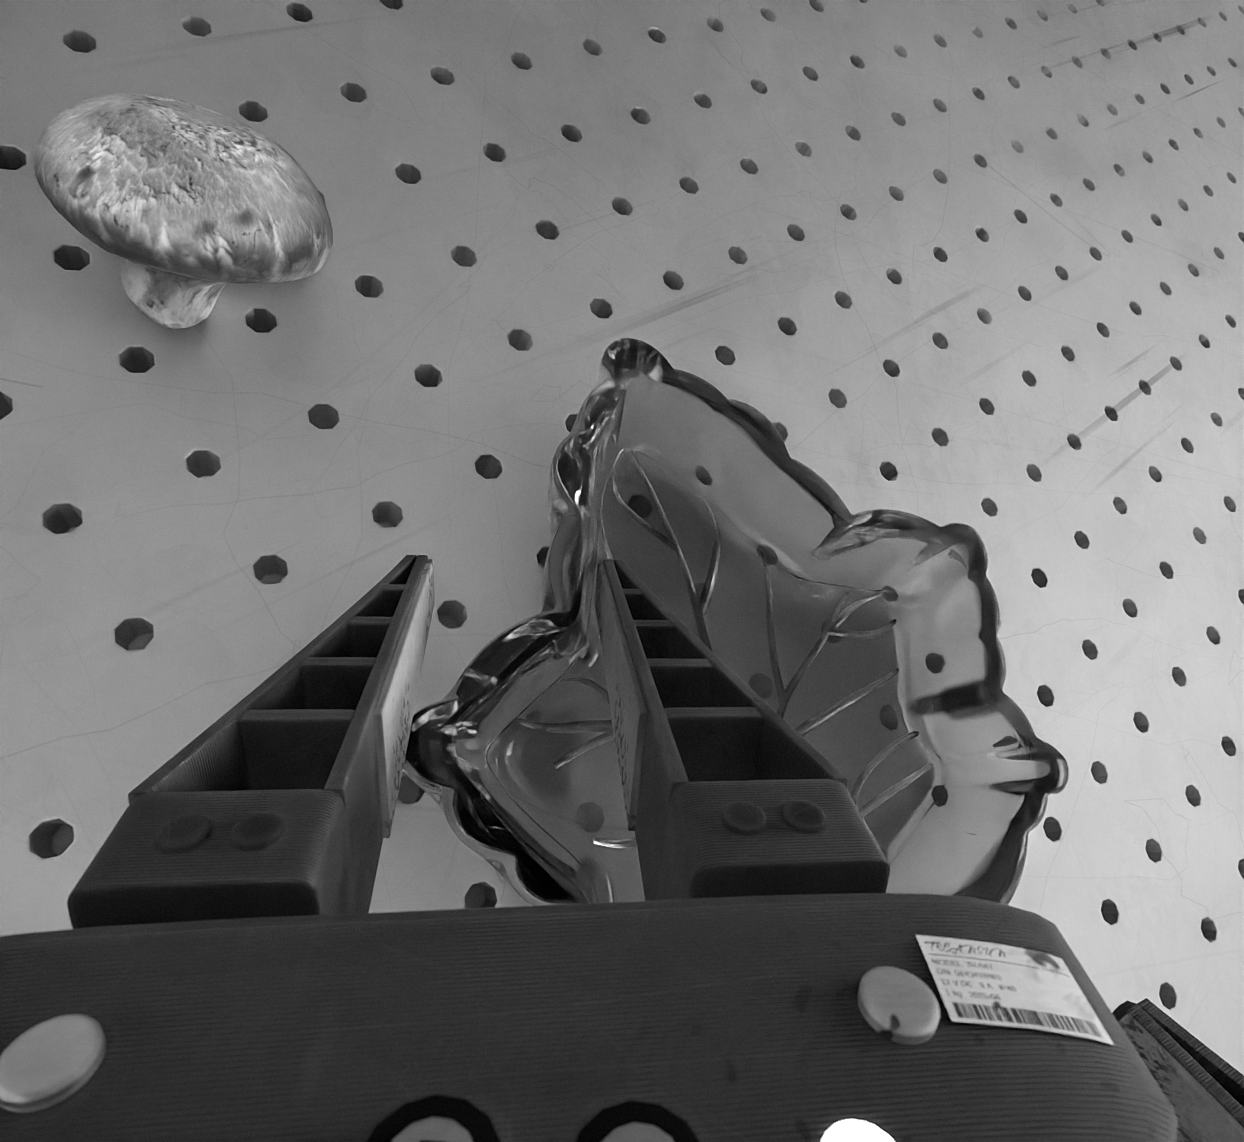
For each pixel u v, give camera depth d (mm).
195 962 55
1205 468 276
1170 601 247
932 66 291
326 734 92
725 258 222
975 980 59
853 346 230
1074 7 347
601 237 208
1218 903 216
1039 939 66
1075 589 233
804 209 241
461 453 175
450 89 205
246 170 138
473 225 195
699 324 211
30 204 157
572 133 219
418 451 171
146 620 142
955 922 65
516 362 187
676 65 240
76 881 127
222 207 135
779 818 80
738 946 60
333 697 106
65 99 166
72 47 174
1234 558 266
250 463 157
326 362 170
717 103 241
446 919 60
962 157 280
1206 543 263
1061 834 203
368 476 165
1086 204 300
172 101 143
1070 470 249
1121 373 275
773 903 65
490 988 55
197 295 153
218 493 153
